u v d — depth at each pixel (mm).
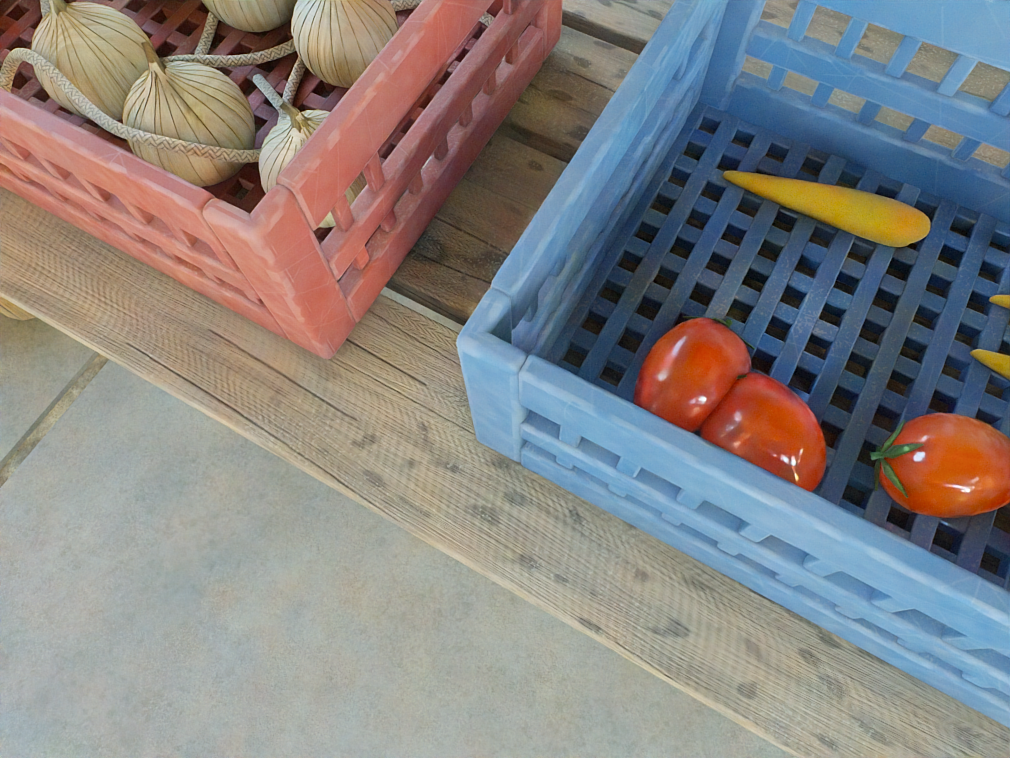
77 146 327
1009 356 404
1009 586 367
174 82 413
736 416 356
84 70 444
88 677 625
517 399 307
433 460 413
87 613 645
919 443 350
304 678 621
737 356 366
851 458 395
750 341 423
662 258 446
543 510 400
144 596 650
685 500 313
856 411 405
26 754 603
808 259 447
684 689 367
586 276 420
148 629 639
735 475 262
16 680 625
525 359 283
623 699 609
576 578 386
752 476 261
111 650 633
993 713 337
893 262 447
